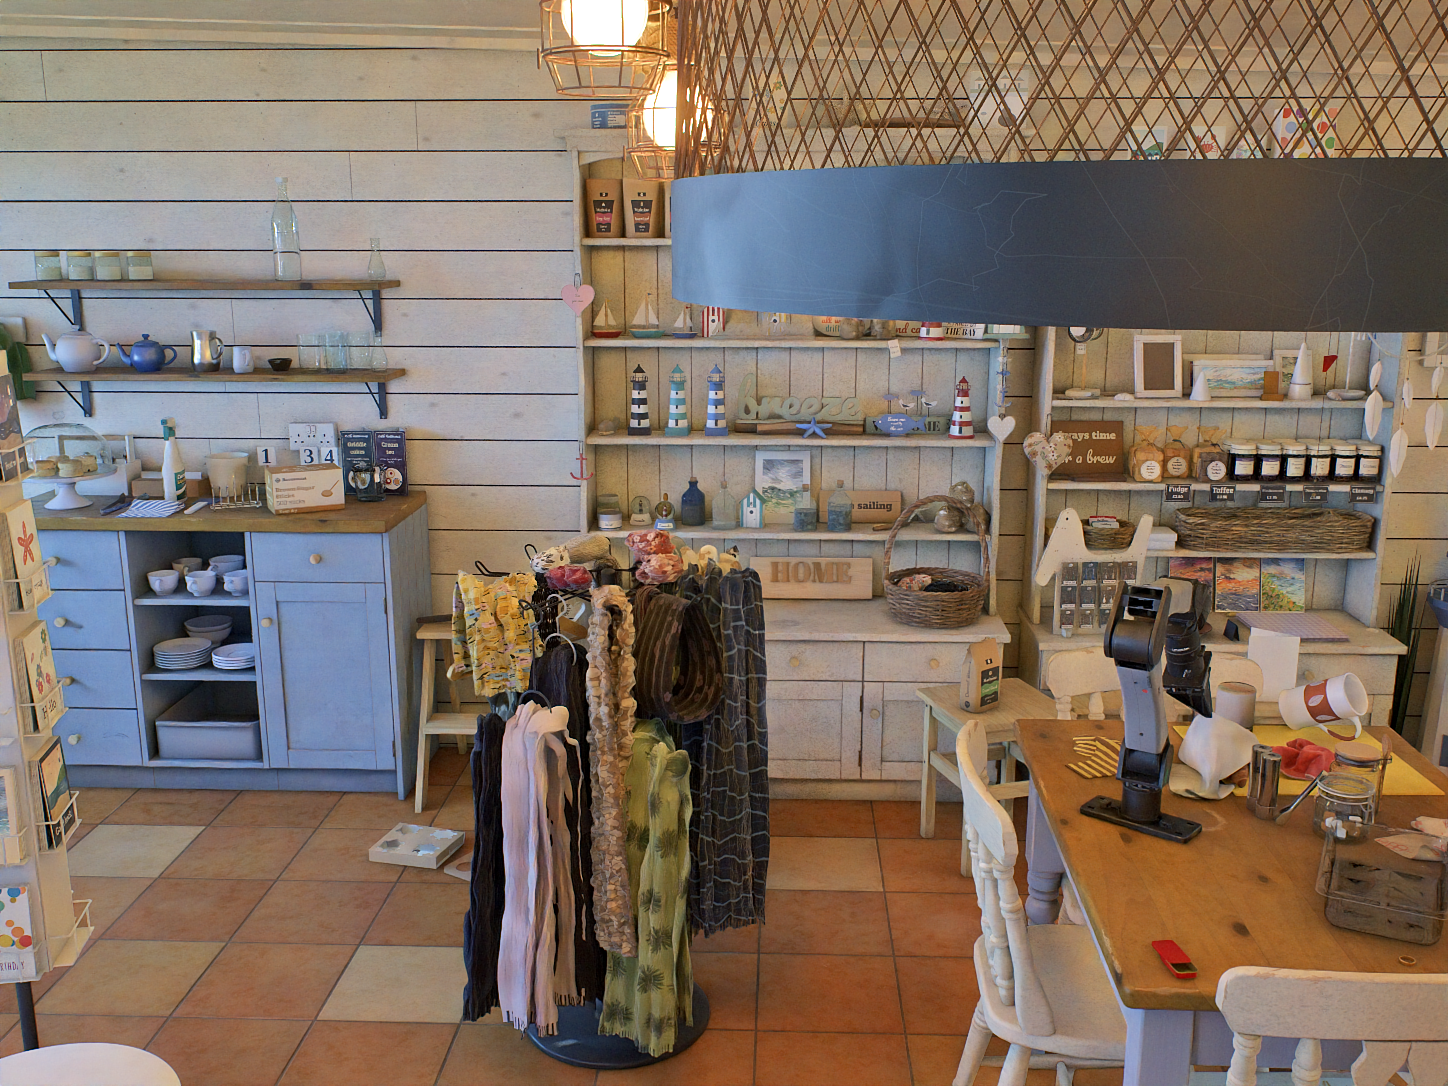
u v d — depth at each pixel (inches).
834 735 164.26
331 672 163.71
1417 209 10.25
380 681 163.43
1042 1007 87.37
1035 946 98.65
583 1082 111.87
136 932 135.63
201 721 179.93
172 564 169.75
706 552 115.81
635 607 108.48
